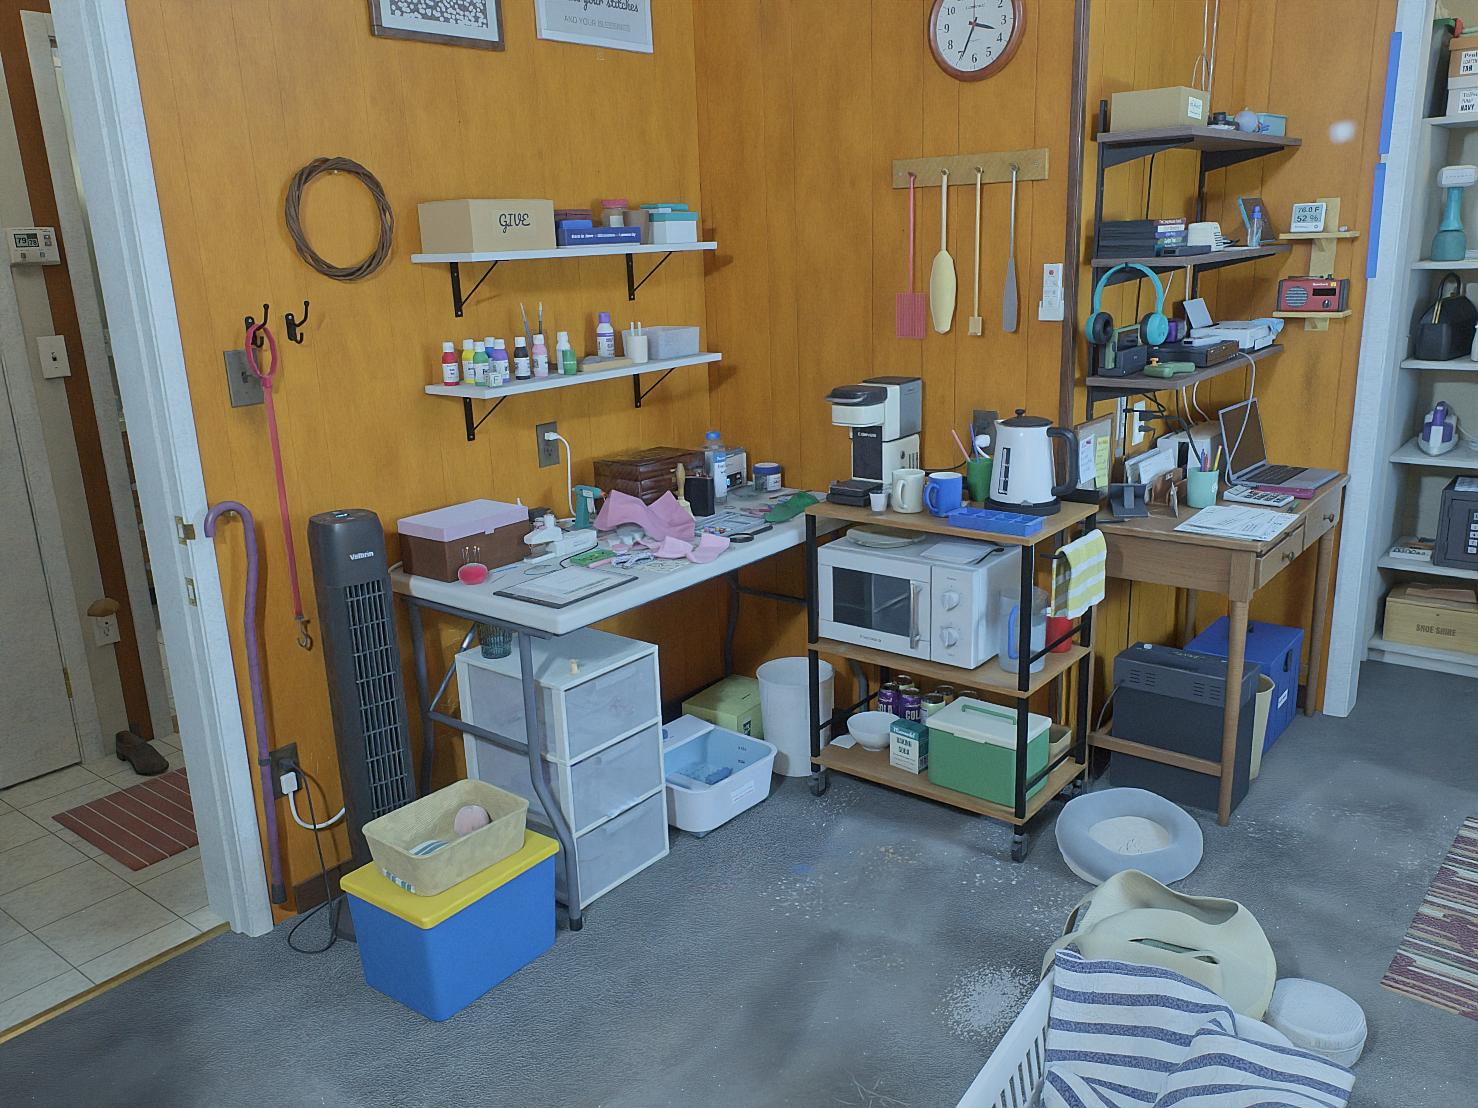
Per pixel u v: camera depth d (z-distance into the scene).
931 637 2.816
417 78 2.638
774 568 3.574
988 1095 1.721
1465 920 2.499
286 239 2.446
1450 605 3.809
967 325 2.987
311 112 2.452
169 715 3.704
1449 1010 2.225
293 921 2.660
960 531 2.668
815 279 3.244
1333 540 3.431
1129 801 2.901
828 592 2.980
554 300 3.042
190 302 2.309
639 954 2.487
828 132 3.113
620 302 3.229
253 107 2.355
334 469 2.607
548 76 2.927
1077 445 2.705
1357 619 3.451
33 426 3.283
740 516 3.100
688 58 3.309
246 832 2.550
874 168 3.052
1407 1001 2.258
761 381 3.442
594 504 3.257
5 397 3.230
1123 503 3.008
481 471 2.930
